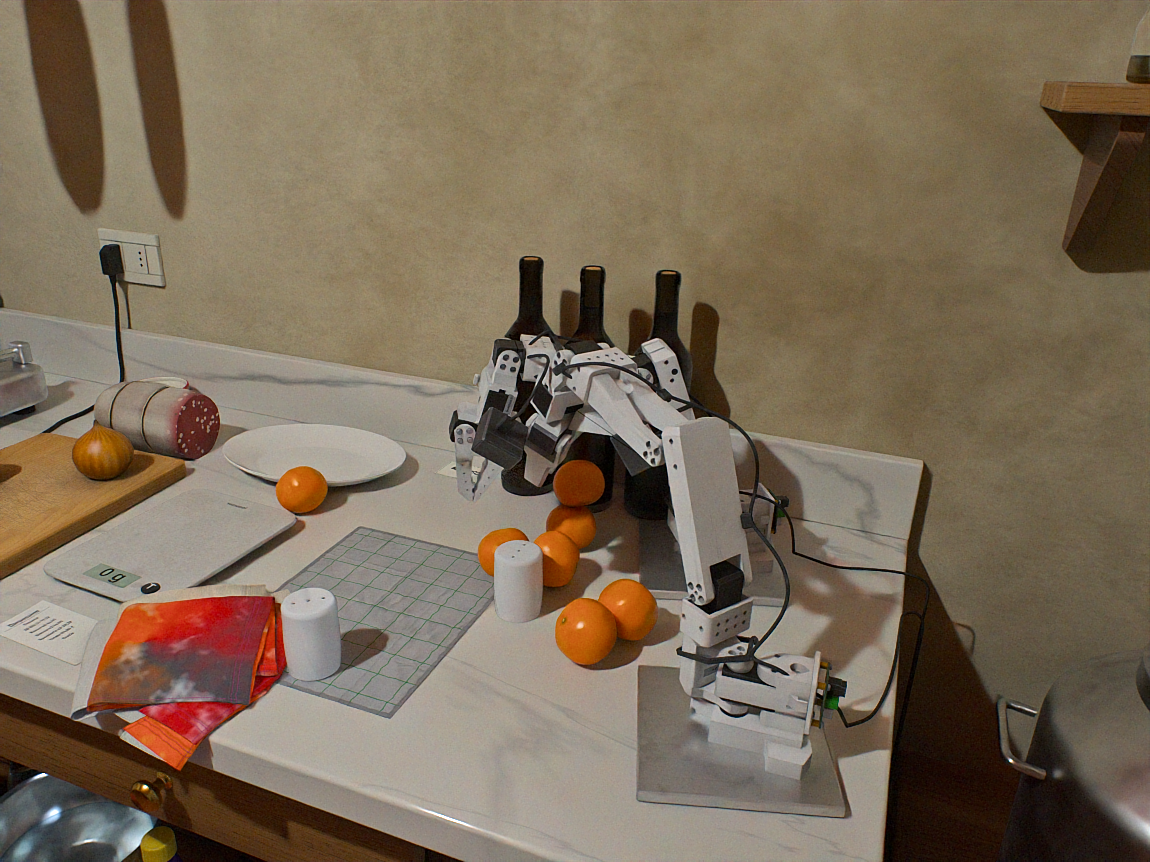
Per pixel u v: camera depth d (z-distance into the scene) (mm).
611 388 758
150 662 778
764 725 715
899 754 1190
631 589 847
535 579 879
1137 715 758
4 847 1282
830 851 642
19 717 929
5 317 1526
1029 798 823
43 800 1337
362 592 934
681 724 746
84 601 905
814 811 669
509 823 657
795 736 705
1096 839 725
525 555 877
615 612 840
